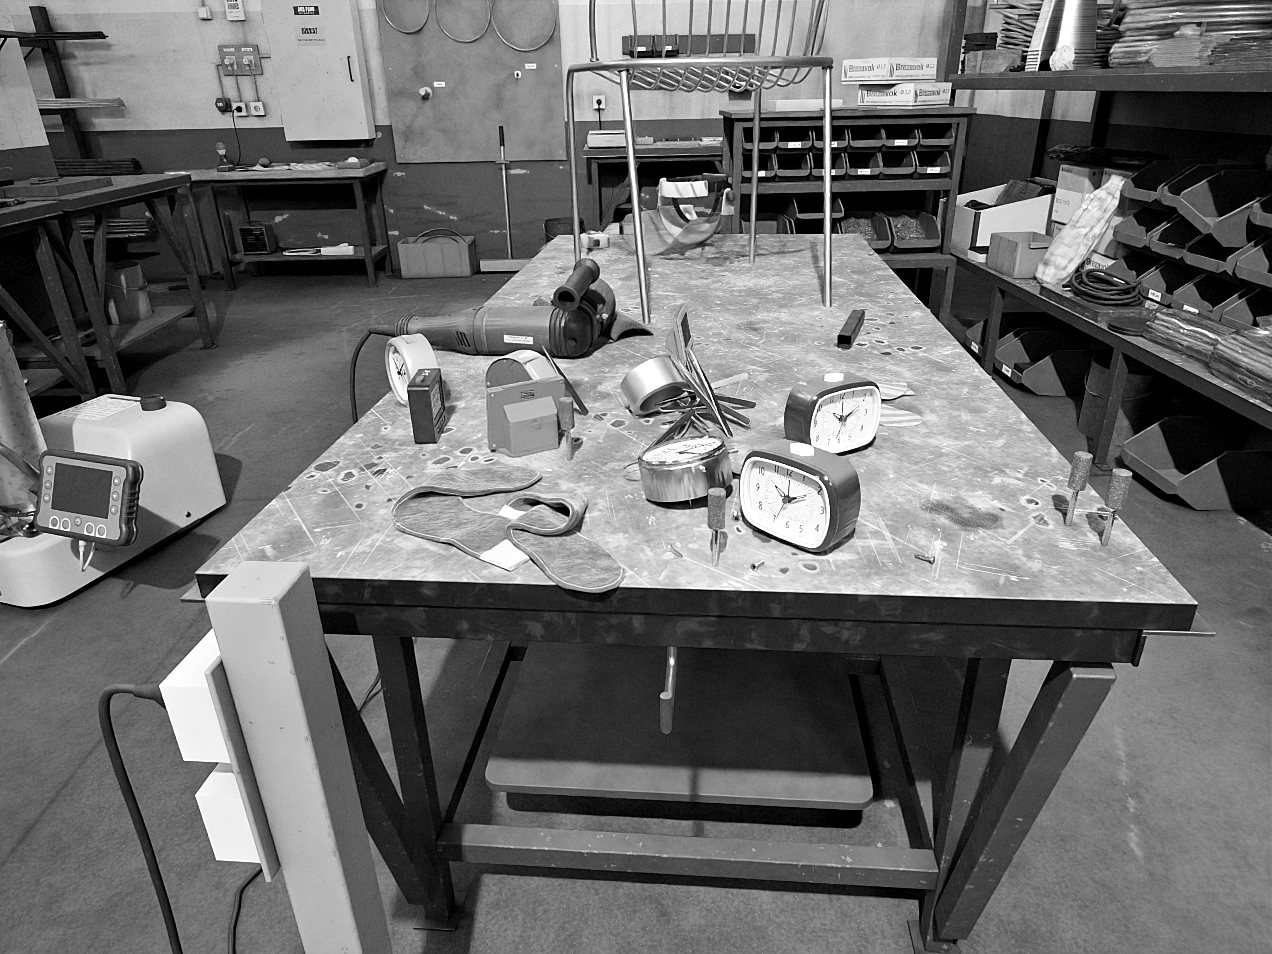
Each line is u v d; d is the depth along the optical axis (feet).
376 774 3.418
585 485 3.169
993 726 3.585
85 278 11.205
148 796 5.265
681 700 5.020
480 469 3.241
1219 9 8.418
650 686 5.142
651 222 20.243
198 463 8.414
